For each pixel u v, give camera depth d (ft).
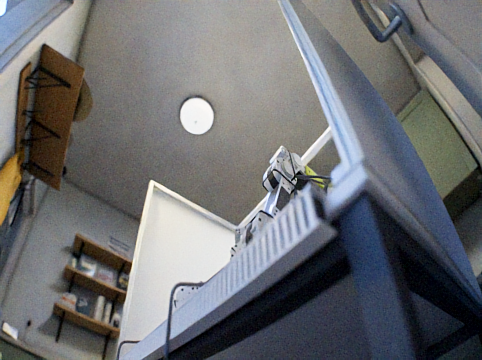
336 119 1.080
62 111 4.490
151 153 8.159
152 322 3.502
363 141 0.982
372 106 1.937
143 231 4.079
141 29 5.886
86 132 7.607
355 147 0.923
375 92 3.192
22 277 6.350
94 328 6.895
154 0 5.498
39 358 4.943
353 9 5.574
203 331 1.390
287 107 7.244
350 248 0.837
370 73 6.542
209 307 1.240
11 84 3.124
